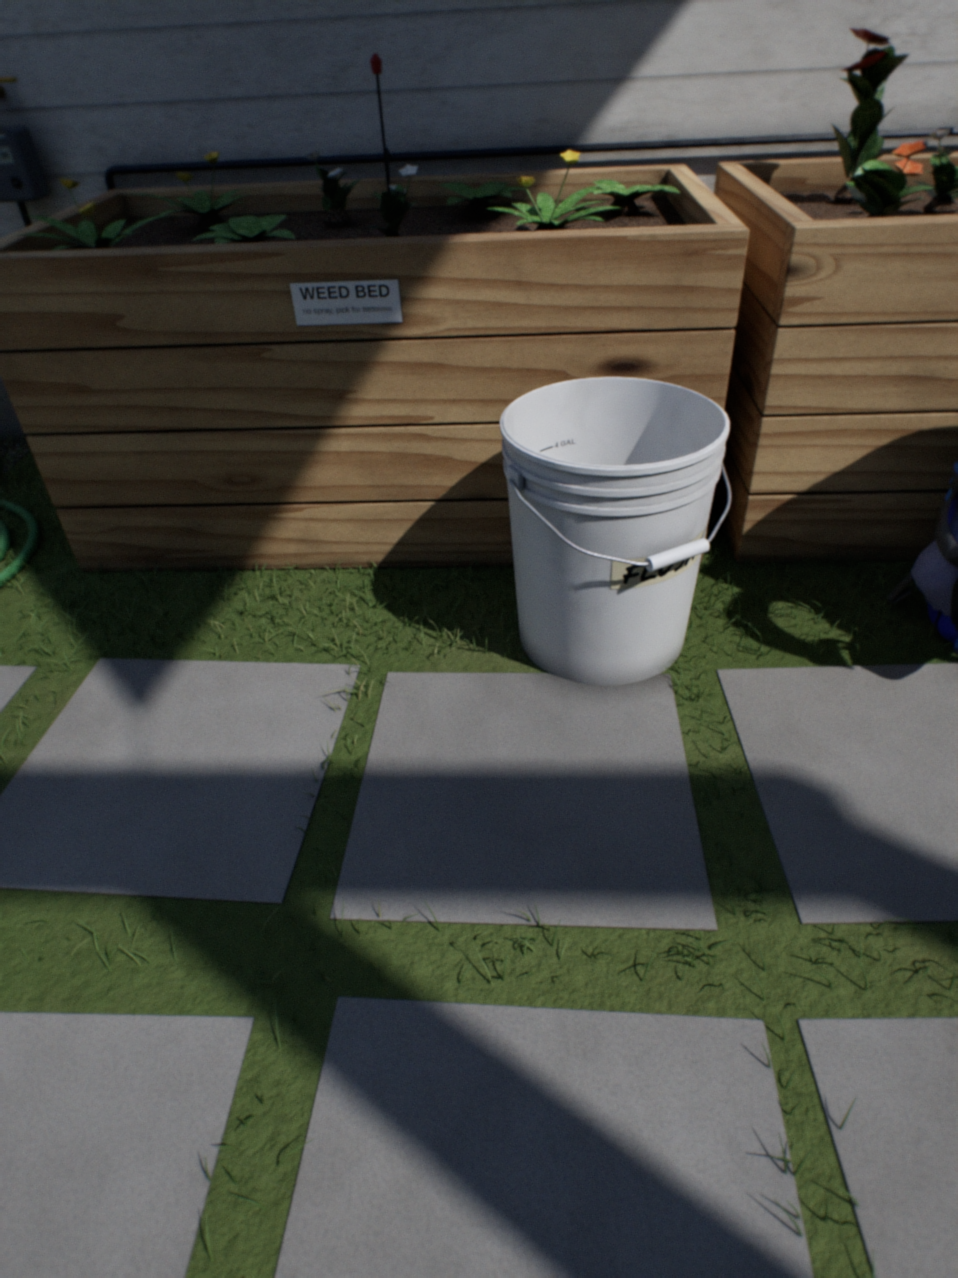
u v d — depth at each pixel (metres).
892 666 1.212
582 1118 0.741
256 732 1.162
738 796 1.033
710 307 1.188
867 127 1.376
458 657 1.280
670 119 1.569
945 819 0.987
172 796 1.072
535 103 1.563
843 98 1.537
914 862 0.941
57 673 1.293
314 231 1.471
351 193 1.602
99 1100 0.772
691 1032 0.798
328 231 1.465
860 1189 0.687
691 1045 0.788
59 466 1.393
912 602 1.312
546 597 1.147
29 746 1.164
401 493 1.396
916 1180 0.691
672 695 1.184
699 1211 0.680
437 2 1.475
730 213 1.204
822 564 1.441
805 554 1.435
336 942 0.896
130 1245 0.679
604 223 1.415
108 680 1.269
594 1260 0.657
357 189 1.597
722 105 1.552
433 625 1.350
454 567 1.449
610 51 1.508
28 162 1.591
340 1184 0.708
